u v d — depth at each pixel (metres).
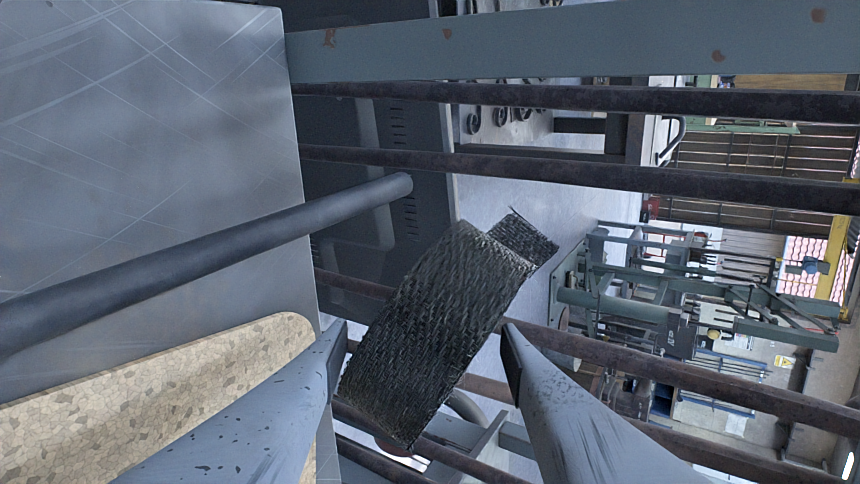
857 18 0.133
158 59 0.193
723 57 0.153
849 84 3.427
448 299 0.168
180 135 0.205
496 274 0.178
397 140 0.927
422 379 0.165
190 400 0.222
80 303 0.119
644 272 4.009
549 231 3.466
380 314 0.168
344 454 0.391
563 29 0.175
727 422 6.299
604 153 1.497
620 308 3.497
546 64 0.182
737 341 5.933
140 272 0.131
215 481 0.098
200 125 0.212
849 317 5.347
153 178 0.198
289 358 0.273
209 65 0.211
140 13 0.184
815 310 3.414
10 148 0.156
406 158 0.295
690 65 0.158
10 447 0.164
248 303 0.249
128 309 0.197
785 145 6.288
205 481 0.098
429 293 0.169
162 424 0.212
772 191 0.201
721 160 6.727
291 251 0.269
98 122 0.178
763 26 0.145
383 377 0.170
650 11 0.159
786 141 6.270
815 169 6.196
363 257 1.124
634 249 4.373
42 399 0.171
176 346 0.218
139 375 0.200
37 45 0.158
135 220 0.194
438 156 0.284
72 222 0.175
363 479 0.609
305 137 1.021
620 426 0.122
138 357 0.203
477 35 0.193
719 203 6.861
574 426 0.122
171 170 0.204
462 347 0.164
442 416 0.627
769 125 6.274
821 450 5.797
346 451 0.391
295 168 0.262
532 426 0.137
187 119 0.207
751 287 3.372
